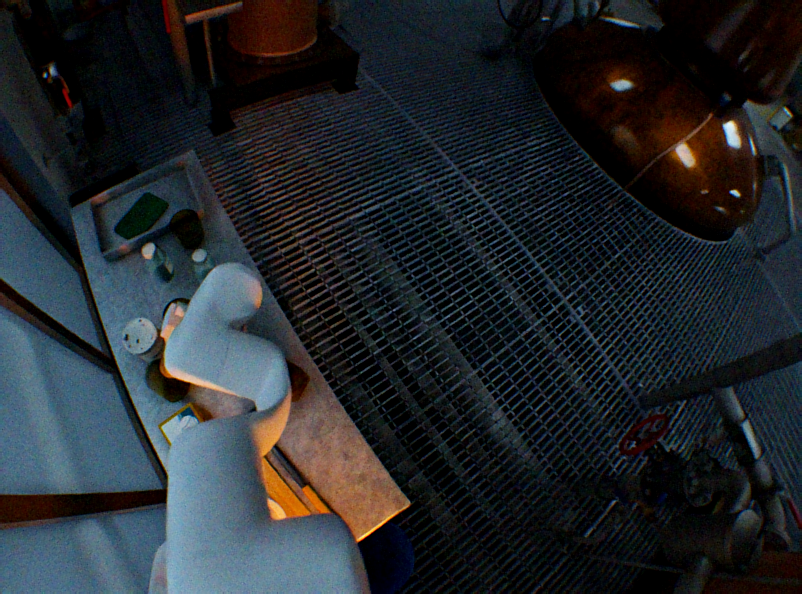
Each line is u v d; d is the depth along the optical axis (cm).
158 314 83.7
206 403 79.0
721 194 241.3
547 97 303.3
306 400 84.5
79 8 216.2
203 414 77.9
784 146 492.7
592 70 254.8
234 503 24.5
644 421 130.0
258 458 30.9
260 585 20.3
